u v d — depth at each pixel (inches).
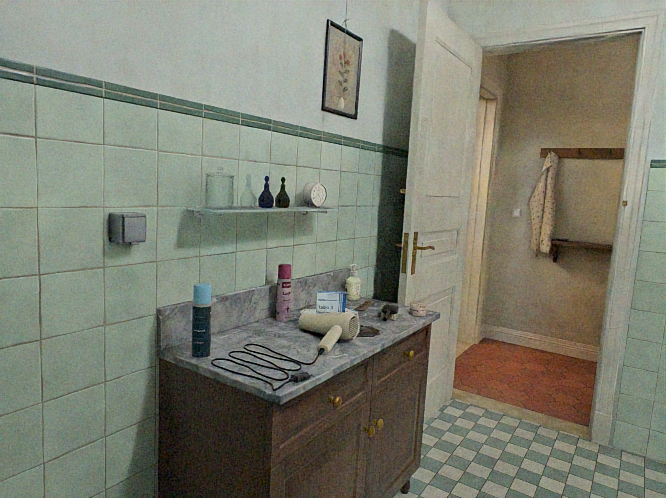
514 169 158.22
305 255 73.07
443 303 103.82
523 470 86.85
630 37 92.10
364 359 57.10
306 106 69.58
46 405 42.65
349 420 55.67
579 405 115.80
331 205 77.52
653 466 90.56
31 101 38.82
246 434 45.31
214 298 57.05
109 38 43.95
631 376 94.17
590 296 148.21
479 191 154.35
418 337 71.45
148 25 47.08
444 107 91.45
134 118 46.63
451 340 110.73
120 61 45.09
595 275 147.01
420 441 76.84
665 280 89.90
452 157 98.19
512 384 126.53
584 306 149.36
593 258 146.98
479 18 105.97
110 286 46.53
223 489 47.78
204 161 54.52
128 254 47.77
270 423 43.48
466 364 139.57
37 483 42.77
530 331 159.08
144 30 46.79
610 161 142.57
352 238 84.34
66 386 43.98
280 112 64.96
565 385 127.84
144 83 47.44
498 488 81.08
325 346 52.25
